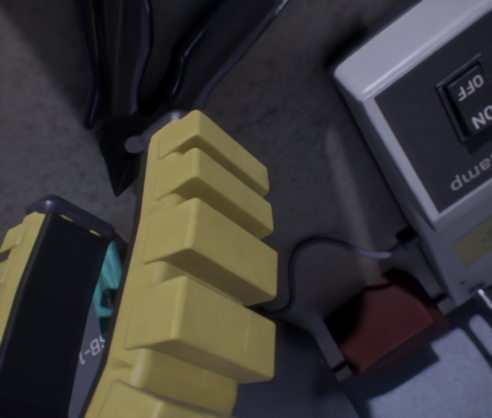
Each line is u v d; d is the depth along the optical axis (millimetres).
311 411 282
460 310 548
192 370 72
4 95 142
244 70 171
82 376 195
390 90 164
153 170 91
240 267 78
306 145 216
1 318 106
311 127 208
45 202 122
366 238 311
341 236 295
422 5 166
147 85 159
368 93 164
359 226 295
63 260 119
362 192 266
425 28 162
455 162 188
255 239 84
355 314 372
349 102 183
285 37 168
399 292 354
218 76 154
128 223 206
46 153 163
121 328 72
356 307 373
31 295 110
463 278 360
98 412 66
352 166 243
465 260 330
